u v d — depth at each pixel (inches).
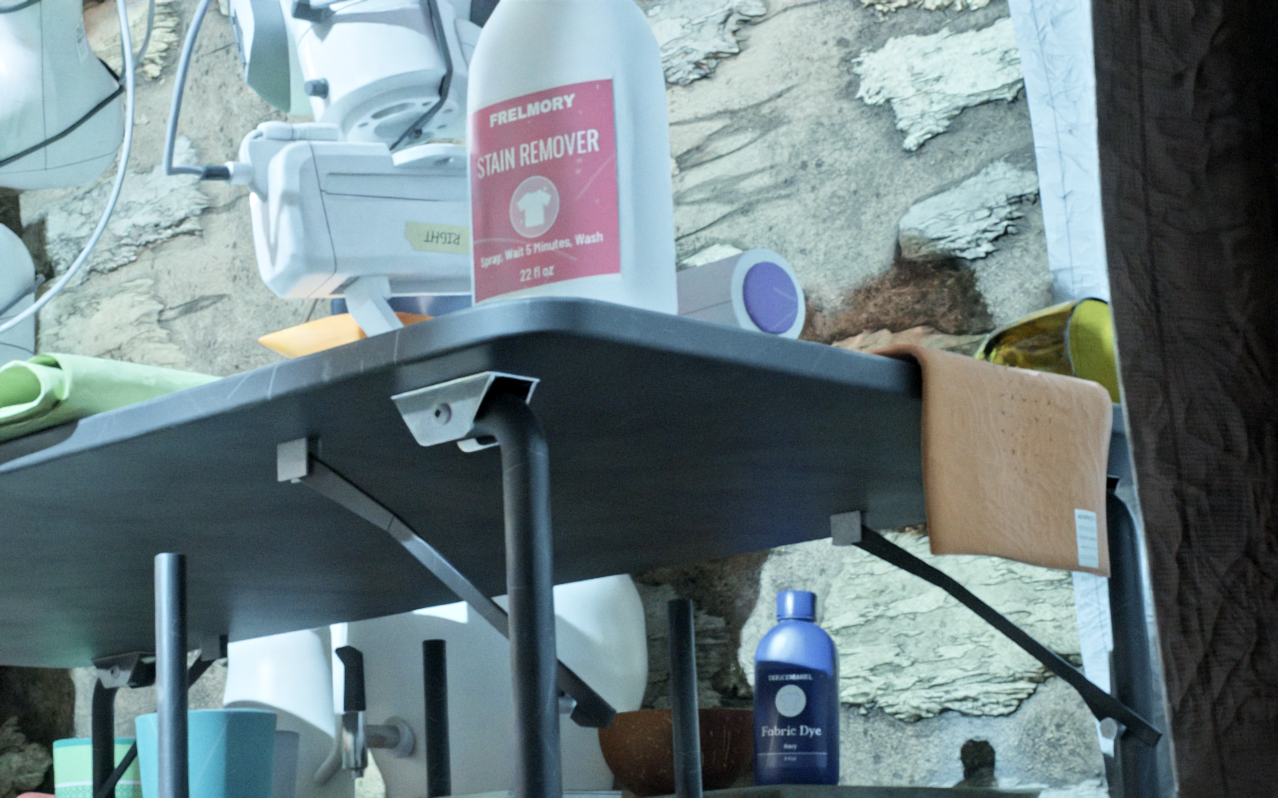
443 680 69.39
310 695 93.55
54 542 65.86
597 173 48.80
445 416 49.05
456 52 54.51
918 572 65.28
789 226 91.43
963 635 84.13
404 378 48.80
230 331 112.79
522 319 46.02
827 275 90.00
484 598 49.84
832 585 88.08
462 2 58.41
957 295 86.39
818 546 89.53
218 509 62.13
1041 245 84.32
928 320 87.03
